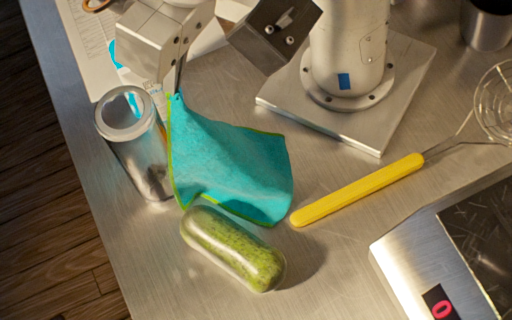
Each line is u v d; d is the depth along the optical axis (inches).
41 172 76.57
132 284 31.84
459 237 26.96
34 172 76.68
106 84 37.04
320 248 31.62
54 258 71.72
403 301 27.85
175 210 33.28
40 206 74.66
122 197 33.90
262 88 35.07
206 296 31.20
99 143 35.44
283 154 33.52
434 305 26.94
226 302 30.98
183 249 32.34
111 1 34.50
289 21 19.23
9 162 77.67
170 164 29.54
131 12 20.06
